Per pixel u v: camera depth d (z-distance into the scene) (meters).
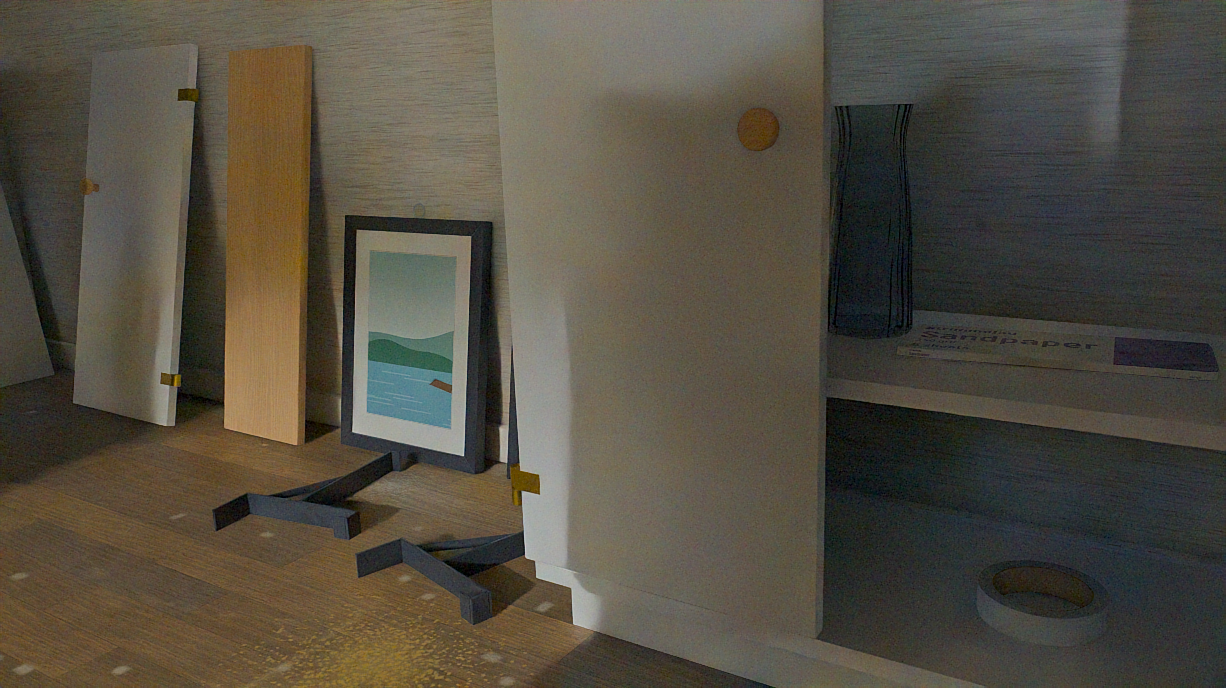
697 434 0.800
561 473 0.889
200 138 1.693
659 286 0.789
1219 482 0.949
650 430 0.824
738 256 0.744
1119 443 0.990
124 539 1.227
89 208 1.789
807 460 0.750
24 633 1.009
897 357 0.807
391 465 1.424
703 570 0.826
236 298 1.605
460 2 1.324
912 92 1.027
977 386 0.720
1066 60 0.942
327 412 1.643
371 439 1.505
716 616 0.852
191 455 1.524
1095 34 0.924
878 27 1.031
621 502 0.858
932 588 0.878
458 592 1.047
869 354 0.819
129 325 1.720
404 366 1.464
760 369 0.755
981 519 1.072
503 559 1.126
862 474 1.152
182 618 1.028
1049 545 0.953
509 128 0.837
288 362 1.544
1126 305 0.960
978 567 0.914
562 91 0.799
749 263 0.741
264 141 1.544
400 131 1.434
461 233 1.380
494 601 1.041
